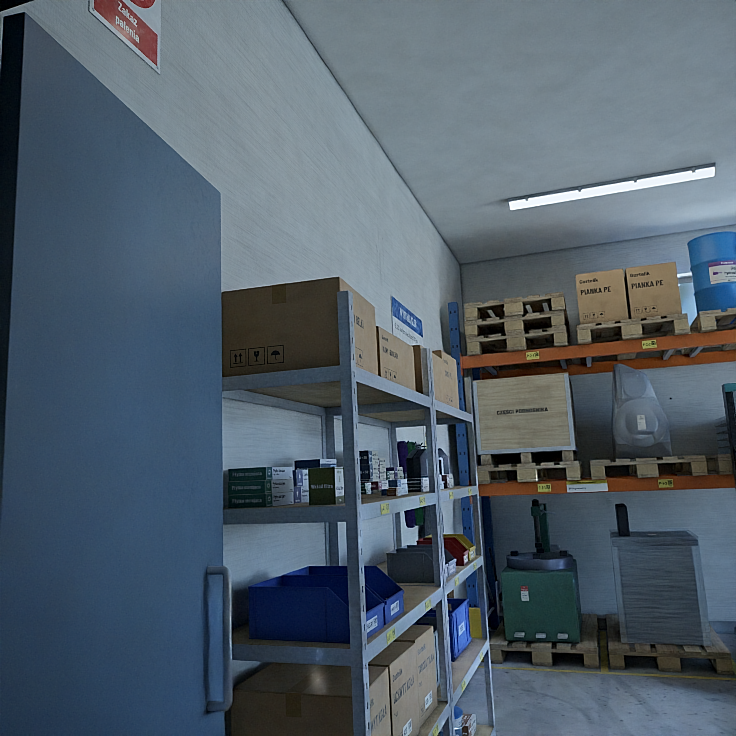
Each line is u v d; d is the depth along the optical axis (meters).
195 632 1.579
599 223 5.899
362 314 2.204
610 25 3.253
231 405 2.223
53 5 1.605
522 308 5.367
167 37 2.067
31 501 1.086
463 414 3.514
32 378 1.111
